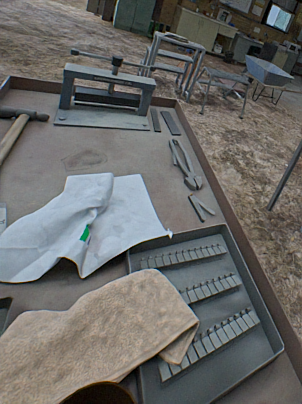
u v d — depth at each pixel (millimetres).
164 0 5755
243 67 6690
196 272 497
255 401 366
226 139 2723
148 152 775
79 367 310
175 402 332
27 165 569
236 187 2053
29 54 2707
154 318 372
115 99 858
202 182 748
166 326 373
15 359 284
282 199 2150
